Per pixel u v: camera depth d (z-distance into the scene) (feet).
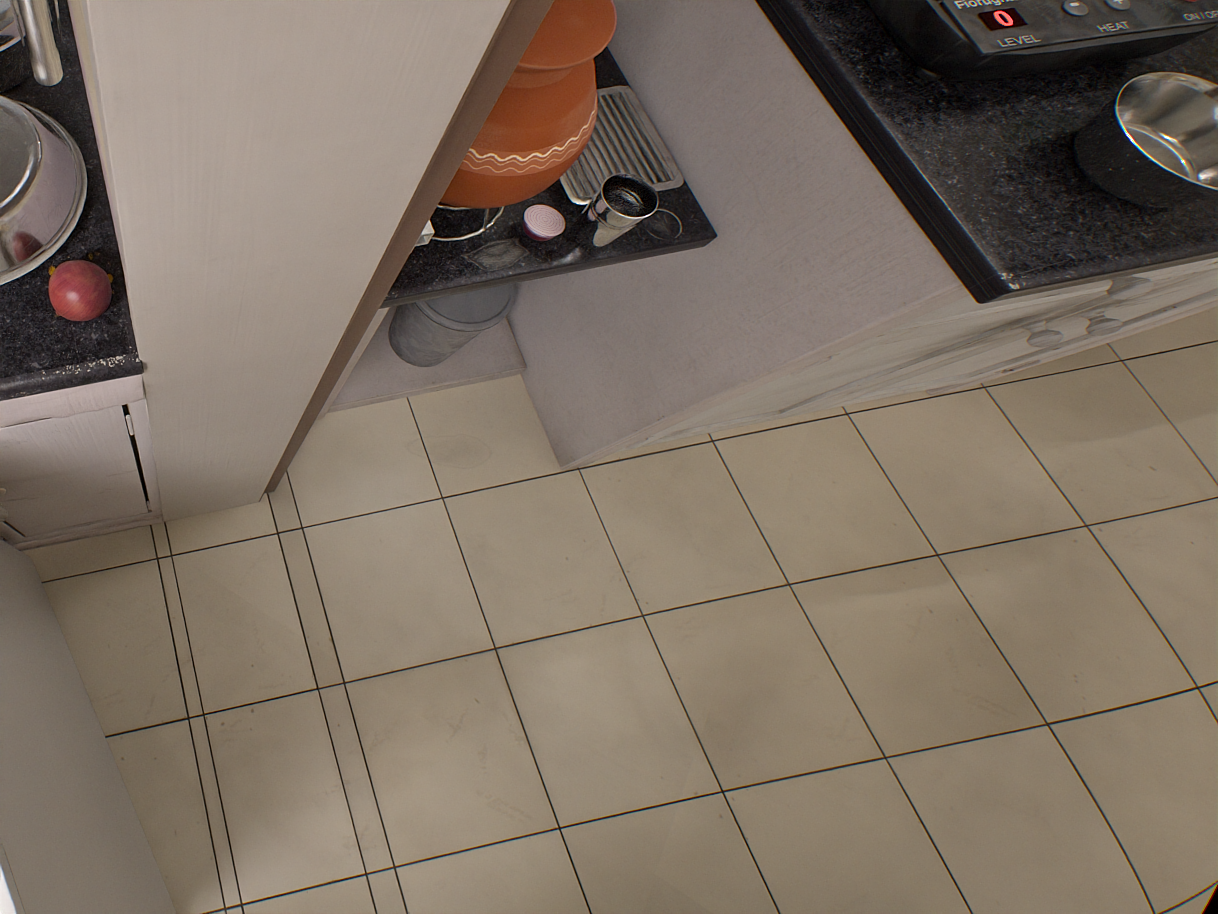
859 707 4.366
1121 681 4.416
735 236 3.213
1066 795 4.196
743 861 4.076
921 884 4.039
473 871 4.061
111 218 2.333
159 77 1.116
